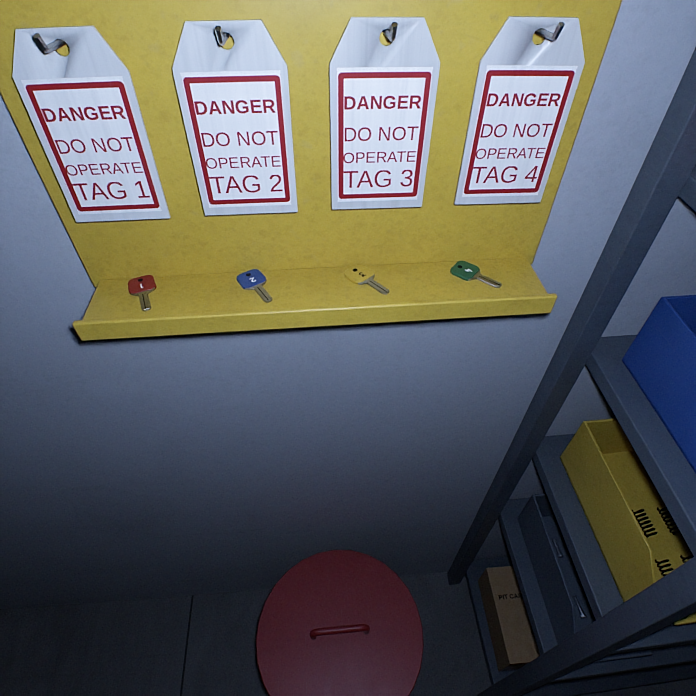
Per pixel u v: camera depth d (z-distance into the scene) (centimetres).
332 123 35.5
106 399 62.0
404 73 33.4
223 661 114.0
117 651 115.1
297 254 46.1
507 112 36.0
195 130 34.9
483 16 32.7
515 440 76.8
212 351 57.1
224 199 39.1
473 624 120.0
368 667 82.5
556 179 42.6
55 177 38.3
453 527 105.5
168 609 122.0
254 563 110.9
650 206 43.2
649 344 52.7
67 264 46.2
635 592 57.8
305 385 63.5
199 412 65.8
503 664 101.1
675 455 48.6
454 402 69.6
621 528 60.1
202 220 42.5
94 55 30.8
